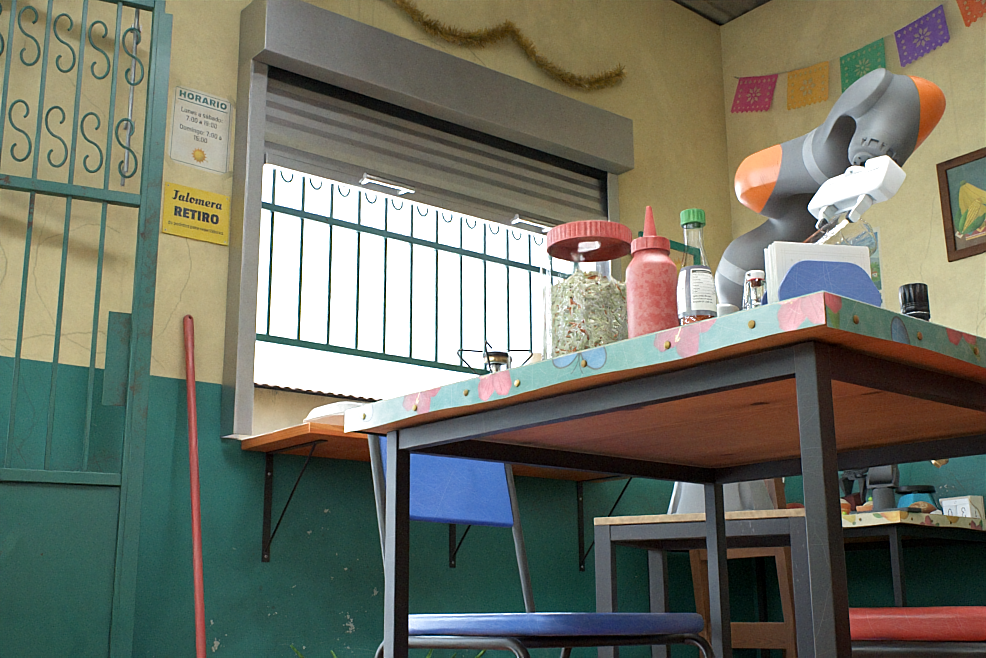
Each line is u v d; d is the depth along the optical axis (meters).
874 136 2.103
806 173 2.354
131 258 3.187
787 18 4.802
